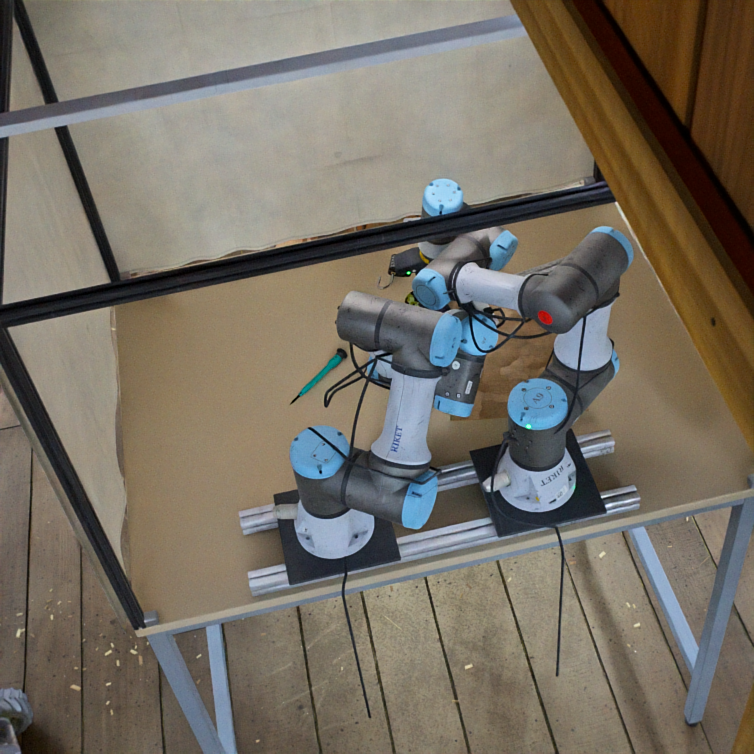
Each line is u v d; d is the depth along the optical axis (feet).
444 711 8.519
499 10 6.841
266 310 7.338
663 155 1.490
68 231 6.551
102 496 5.945
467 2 6.748
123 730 8.648
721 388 1.430
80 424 5.683
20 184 5.523
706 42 1.394
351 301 5.289
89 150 6.951
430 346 5.129
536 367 6.782
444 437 6.485
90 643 9.192
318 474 5.424
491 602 9.117
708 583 9.059
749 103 1.307
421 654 8.858
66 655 9.136
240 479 6.410
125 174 7.115
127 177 7.133
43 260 5.701
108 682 8.938
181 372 7.027
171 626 5.840
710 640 7.312
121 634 9.223
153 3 6.338
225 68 6.726
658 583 8.295
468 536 5.891
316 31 6.687
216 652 8.236
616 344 6.857
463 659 8.797
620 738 8.254
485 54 7.035
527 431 5.559
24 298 5.046
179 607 5.872
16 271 4.985
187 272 4.225
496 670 8.709
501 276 5.299
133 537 6.203
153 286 4.187
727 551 6.610
